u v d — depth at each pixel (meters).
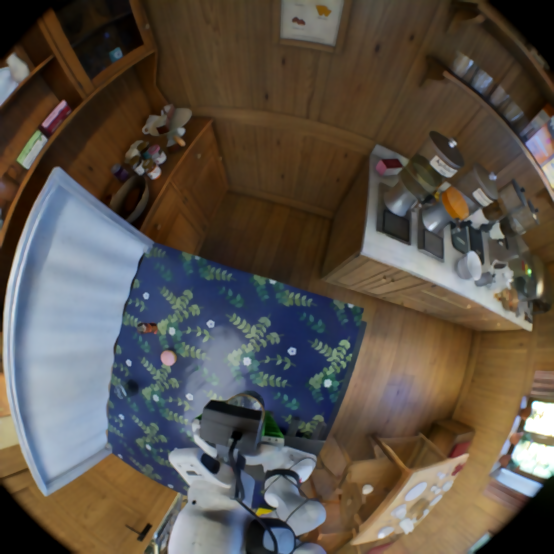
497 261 0.677
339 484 0.841
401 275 0.925
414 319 1.585
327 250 1.618
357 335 0.715
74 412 0.379
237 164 1.437
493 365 1.037
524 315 0.689
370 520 0.553
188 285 0.754
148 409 0.623
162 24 0.312
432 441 1.123
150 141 0.948
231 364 0.688
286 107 0.832
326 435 0.618
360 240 0.844
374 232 0.804
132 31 0.282
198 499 0.117
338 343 0.709
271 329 0.721
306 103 0.774
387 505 0.540
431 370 1.456
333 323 0.726
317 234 1.763
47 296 0.321
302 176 1.364
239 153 1.304
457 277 0.761
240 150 1.269
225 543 0.060
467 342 1.503
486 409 0.850
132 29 0.269
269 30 0.403
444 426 1.122
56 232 0.324
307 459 0.545
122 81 0.542
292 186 1.528
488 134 0.386
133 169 0.833
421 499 0.483
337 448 1.301
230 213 1.804
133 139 0.895
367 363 1.501
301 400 0.656
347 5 0.202
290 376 0.680
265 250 1.723
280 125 0.963
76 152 0.543
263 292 0.752
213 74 0.673
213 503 0.114
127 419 0.598
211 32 0.414
